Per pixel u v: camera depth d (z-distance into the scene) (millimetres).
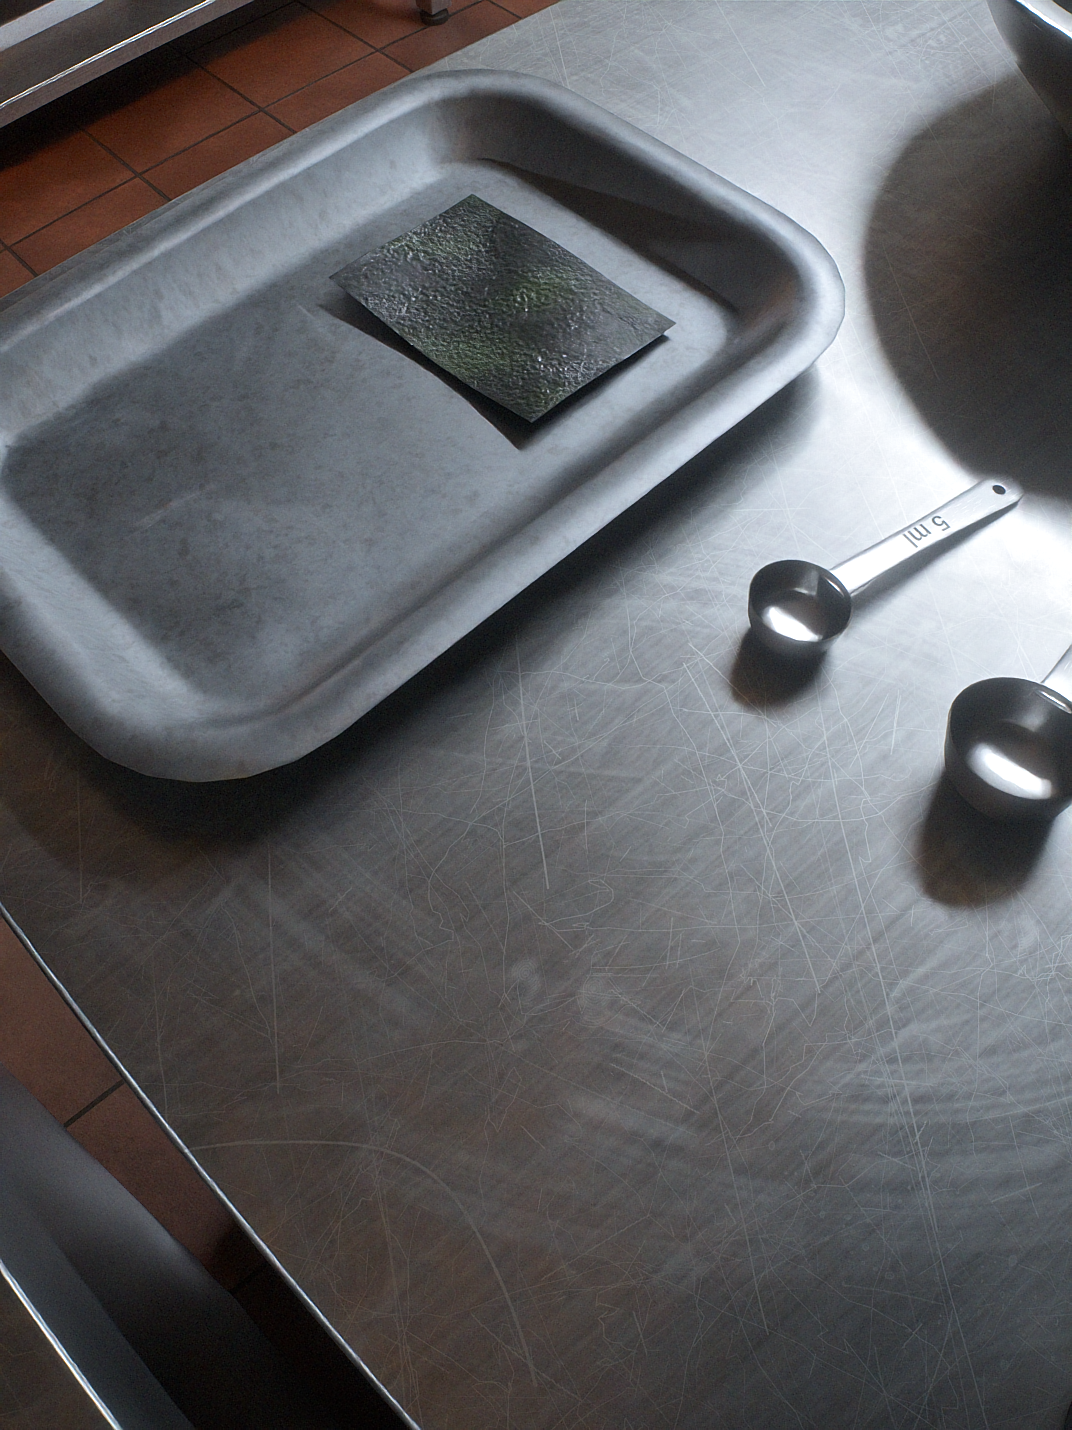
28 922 366
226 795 386
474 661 409
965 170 528
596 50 573
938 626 413
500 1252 320
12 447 454
